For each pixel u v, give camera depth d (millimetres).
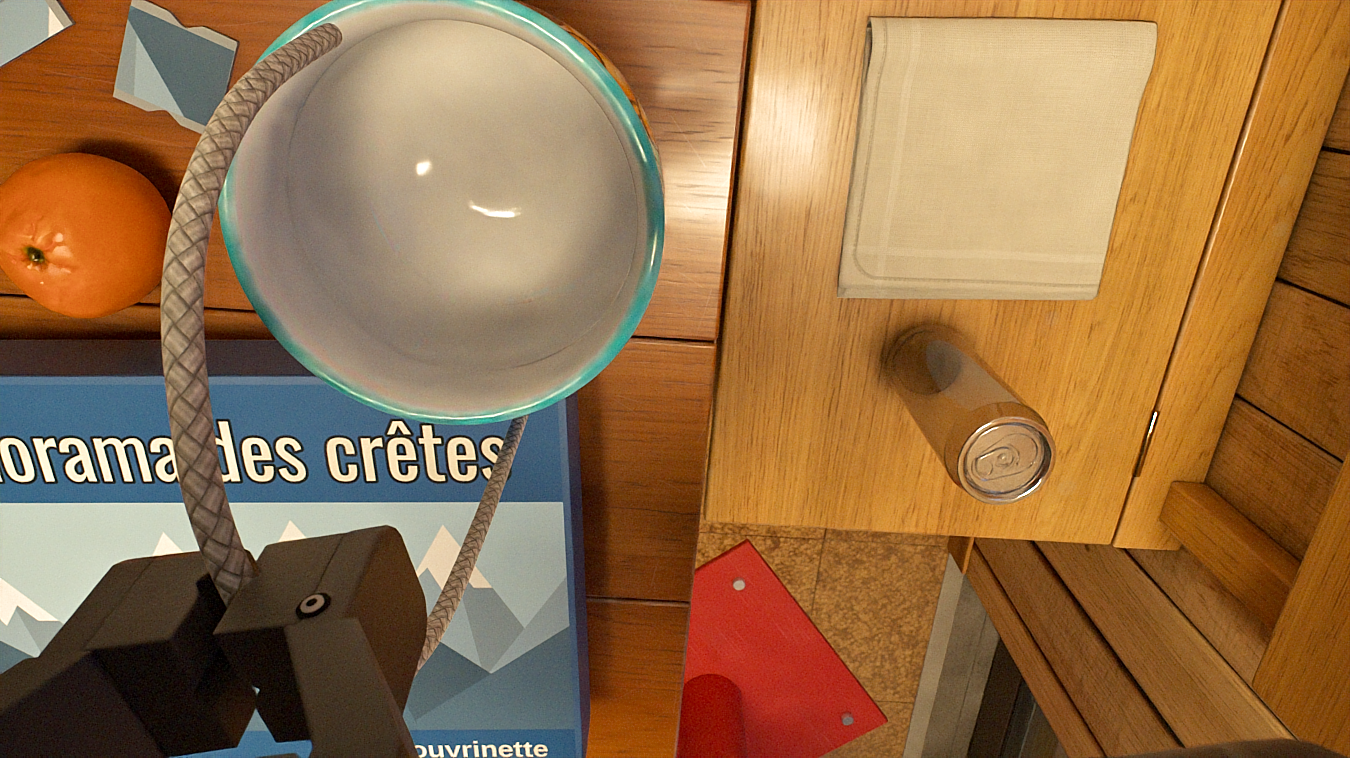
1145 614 793
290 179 225
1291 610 554
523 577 344
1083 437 703
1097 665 867
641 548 398
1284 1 581
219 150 104
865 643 1350
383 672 95
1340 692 512
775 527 1267
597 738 442
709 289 351
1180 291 656
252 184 201
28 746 85
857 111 603
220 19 310
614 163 256
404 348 244
